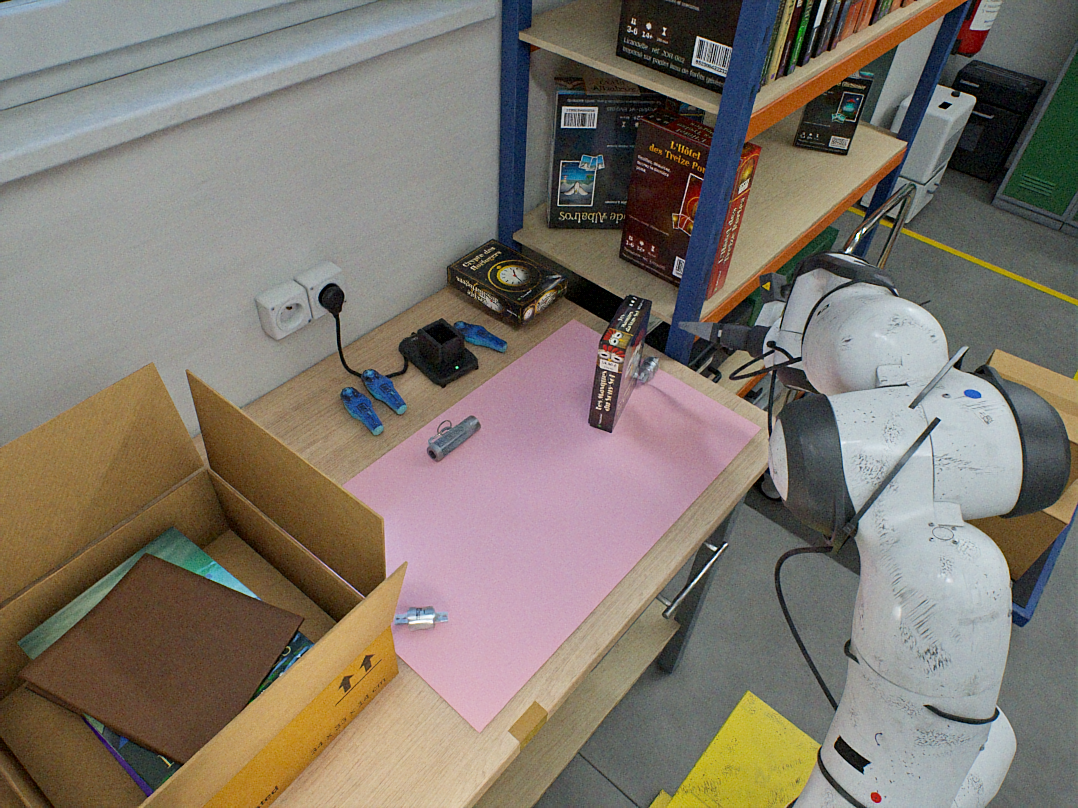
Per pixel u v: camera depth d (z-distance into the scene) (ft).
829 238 6.652
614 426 3.992
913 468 1.852
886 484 1.851
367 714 2.908
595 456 3.870
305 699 2.412
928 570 1.757
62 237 2.879
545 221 4.997
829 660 6.129
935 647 1.776
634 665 5.267
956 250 10.506
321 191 3.716
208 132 3.118
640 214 4.436
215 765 2.062
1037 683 6.067
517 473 3.768
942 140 9.949
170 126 2.904
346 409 3.992
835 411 1.955
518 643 3.133
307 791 2.705
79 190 2.841
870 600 1.890
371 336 4.456
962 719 1.848
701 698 5.859
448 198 4.455
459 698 2.959
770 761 3.390
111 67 2.943
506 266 4.510
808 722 5.764
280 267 3.756
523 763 4.773
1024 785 5.505
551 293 4.402
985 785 2.200
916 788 1.982
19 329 2.927
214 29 3.174
